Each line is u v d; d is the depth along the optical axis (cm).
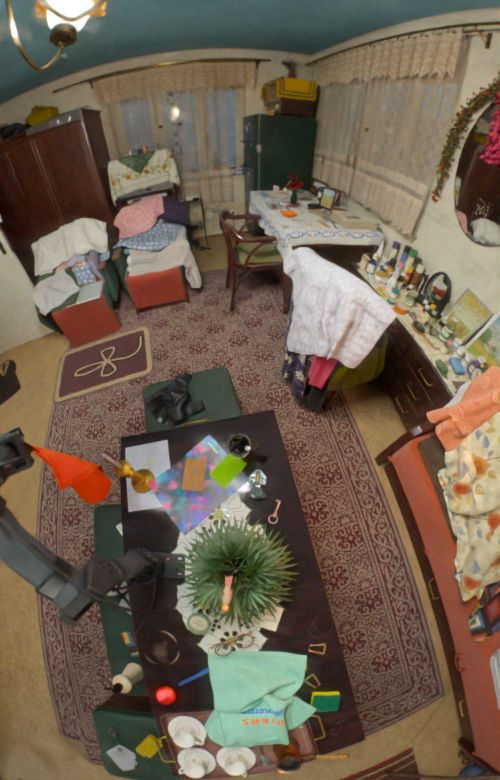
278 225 160.5
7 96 86.2
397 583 100.2
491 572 54.1
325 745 29.0
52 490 126.6
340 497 130.1
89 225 175.3
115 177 182.0
